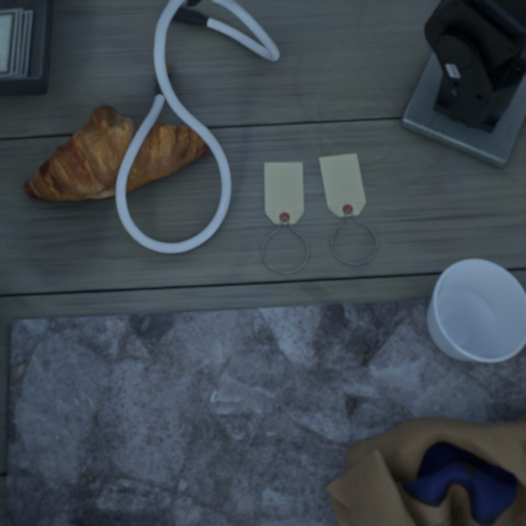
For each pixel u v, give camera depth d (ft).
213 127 2.681
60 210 2.590
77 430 2.355
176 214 2.575
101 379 2.401
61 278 2.516
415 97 2.642
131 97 2.716
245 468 2.307
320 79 2.719
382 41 2.761
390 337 2.419
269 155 2.633
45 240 2.558
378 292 2.475
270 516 2.263
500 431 2.112
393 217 2.553
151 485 2.299
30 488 2.304
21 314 2.482
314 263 2.510
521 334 2.257
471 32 2.244
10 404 2.384
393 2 2.812
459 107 2.538
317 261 2.512
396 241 2.526
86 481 2.307
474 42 2.268
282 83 2.718
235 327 2.442
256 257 2.522
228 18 2.807
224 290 2.490
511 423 2.143
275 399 2.369
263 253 2.525
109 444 2.339
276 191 2.589
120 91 2.724
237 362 2.407
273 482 2.293
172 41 2.782
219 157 2.503
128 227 2.467
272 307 2.468
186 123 2.679
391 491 2.065
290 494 2.281
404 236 2.531
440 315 2.391
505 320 2.329
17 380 2.407
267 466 2.308
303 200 2.577
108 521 2.270
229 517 2.265
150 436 2.344
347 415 2.348
